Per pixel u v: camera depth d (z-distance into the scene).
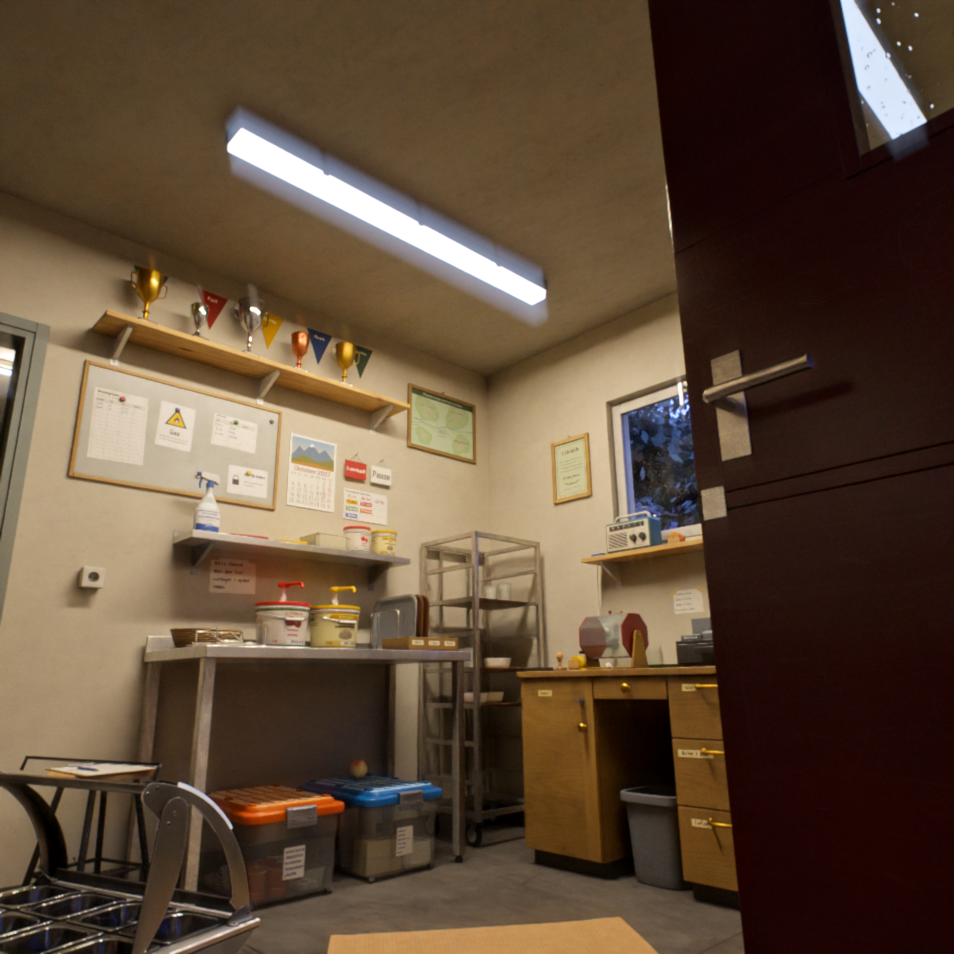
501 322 3.853
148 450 2.962
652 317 3.655
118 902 1.737
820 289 0.835
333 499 3.540
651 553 3.260
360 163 2.662
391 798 2.735
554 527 3.890
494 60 2.229
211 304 3.303
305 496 3.434
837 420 0.794
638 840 2.624
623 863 2.715
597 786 2.708
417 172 2.713
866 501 0.756
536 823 2.887
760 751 0.796
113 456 2.860
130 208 2.895
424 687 3.633
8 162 2.633
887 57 2.175
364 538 3.423
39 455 2.683
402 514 3.828
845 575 0.760
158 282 3.000
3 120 2.438
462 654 3.120
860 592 0.745
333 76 2.280
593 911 2.288
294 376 3.354
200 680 2.379
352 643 3.087
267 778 3.023
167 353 3.105
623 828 2.758
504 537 3.684
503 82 2.311
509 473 4.227
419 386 4.088
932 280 0.744
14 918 1.642
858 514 0.760
